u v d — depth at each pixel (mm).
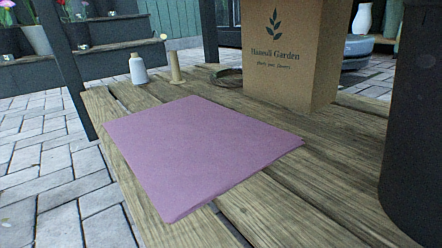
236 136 476
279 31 542
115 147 488
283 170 374
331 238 261
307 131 481
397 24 1862
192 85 857
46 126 1185
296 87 560
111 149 481
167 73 1068
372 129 467
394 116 242
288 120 534
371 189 322
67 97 1624
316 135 464
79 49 1882
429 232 229
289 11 506
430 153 203
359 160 381
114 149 480
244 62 676
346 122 502
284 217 292
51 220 610
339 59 561
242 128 505
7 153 960
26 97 1715
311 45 492
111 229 567
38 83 1808
